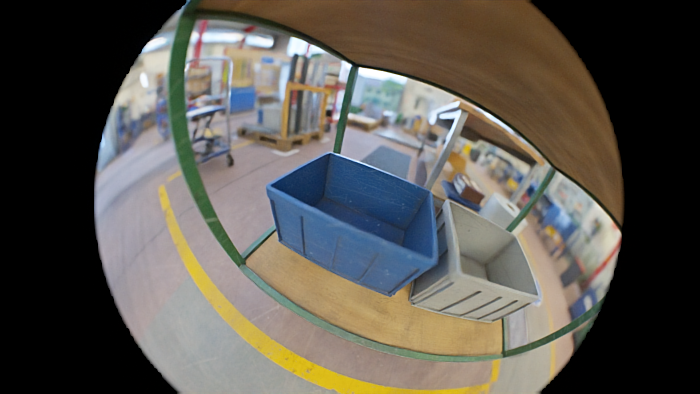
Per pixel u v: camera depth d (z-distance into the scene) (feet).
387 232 1.837
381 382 0.933
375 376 1.005
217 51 11.115
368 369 1.084
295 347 1.150
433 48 0.514
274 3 0.187
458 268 0.770
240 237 2.102
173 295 0.786
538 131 0.618
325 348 1.239
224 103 8.888
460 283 0.761
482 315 0.942
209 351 0.577
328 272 1.298
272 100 14.900
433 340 0.883
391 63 1.067
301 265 1.279
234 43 12.829
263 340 1.076
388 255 0.855
